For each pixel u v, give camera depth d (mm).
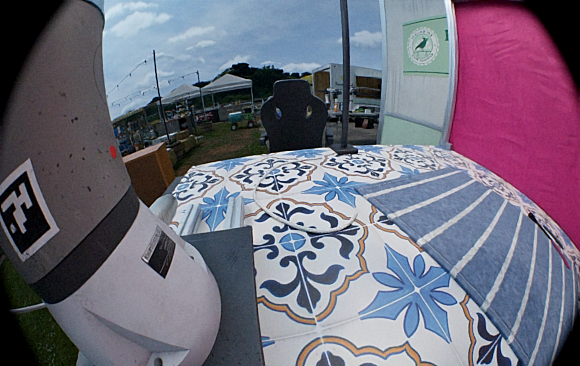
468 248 147
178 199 286
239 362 74
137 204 70
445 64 615
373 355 89
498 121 287
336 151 440
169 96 7947
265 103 1190
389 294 130
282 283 150
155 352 55
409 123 1112
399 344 91
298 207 249
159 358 54
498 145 314
